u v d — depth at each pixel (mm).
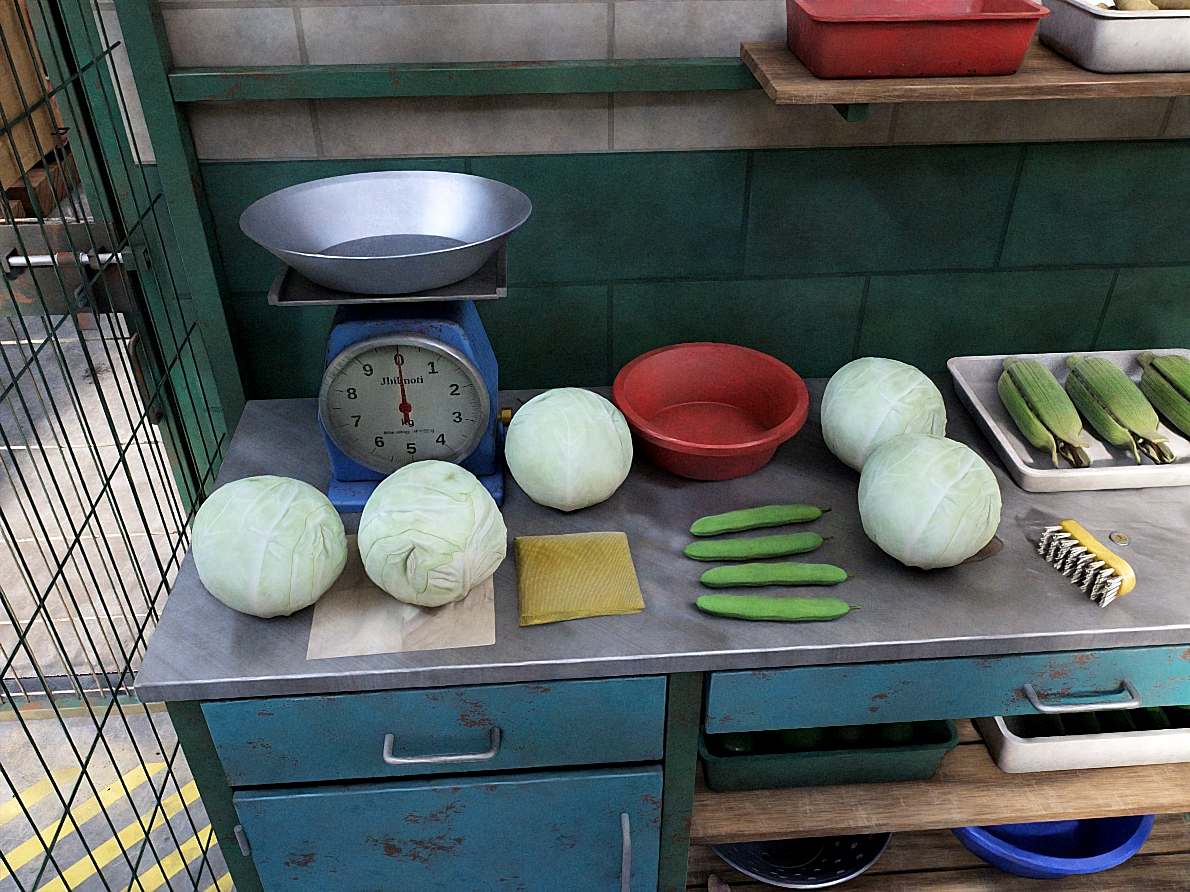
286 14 1264
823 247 1506
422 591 1069
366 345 1169
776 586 1171
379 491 1096
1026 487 1310
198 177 1344
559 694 1112
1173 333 1643
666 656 1084
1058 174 1467
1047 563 1204
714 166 1421
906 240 1510
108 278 1483
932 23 1083
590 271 1500
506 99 1345
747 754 1375
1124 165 1466
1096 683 1171
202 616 1131
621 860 1308
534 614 1124
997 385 1528
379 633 1108
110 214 1431
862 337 1603
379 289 1118
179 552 2514
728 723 1163
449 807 1215
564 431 1191
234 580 1044
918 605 1146
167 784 1955
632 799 1233
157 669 1066
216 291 1410
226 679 1056
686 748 1209
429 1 1267
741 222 1473
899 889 1628
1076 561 1174
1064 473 1277
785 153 1417
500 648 1091
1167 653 1149
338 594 1157
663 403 1471
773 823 1355
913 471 1121
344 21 1274
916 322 1594
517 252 1474
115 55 1276
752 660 1097
